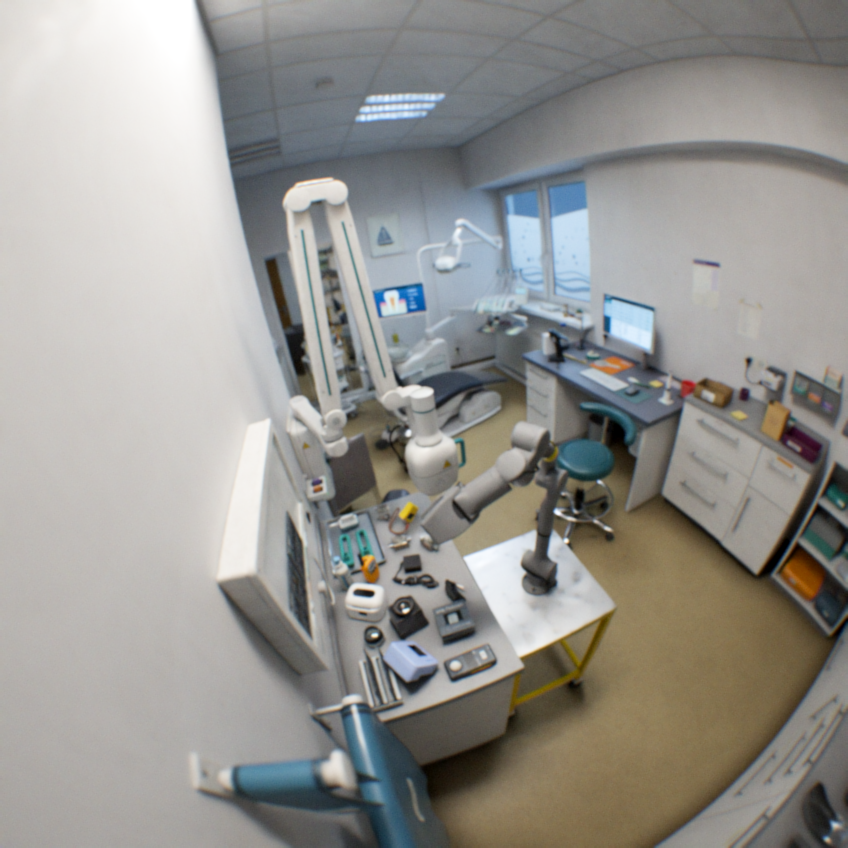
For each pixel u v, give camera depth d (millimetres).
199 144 692
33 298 161
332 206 794
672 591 1583
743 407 1555
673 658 1251
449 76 1624
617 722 1078
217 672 287
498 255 4314
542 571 1017
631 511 2188
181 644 252
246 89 1288
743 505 1469
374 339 981
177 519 340
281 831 183
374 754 404
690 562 1701
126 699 146
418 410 1026
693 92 996
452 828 798
